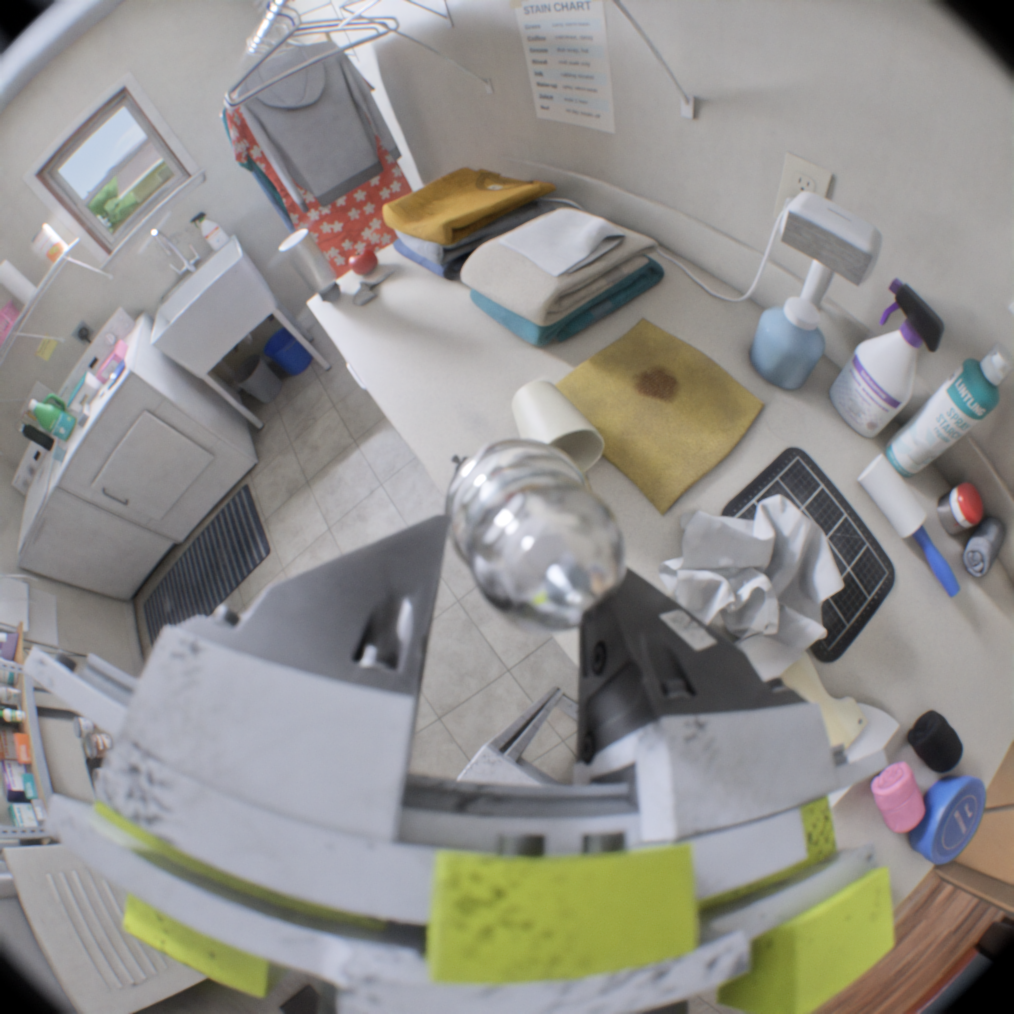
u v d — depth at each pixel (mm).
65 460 1020
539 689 1204
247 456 1773
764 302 497
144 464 1328
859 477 380
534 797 54
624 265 499
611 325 551
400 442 1686
